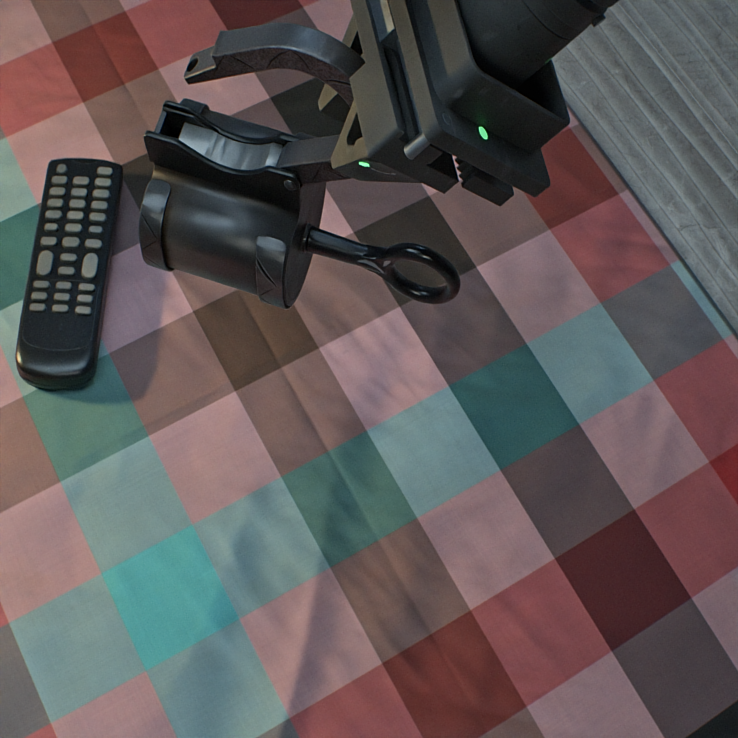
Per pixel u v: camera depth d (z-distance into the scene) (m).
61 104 1.142
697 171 1.145
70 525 0.955
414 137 0.555
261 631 0.925
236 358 1.029
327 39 0.594
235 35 0.608
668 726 0.906
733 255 1.104
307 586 0.943
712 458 1.009
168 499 0.969
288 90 1.162
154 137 0.659
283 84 1.165
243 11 1.205
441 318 1.057
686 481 0.998
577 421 1.018
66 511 0.960
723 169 1.148
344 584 0.945
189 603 0.932
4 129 1.126
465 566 0.957
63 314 1.013
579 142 1.151
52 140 1.123
